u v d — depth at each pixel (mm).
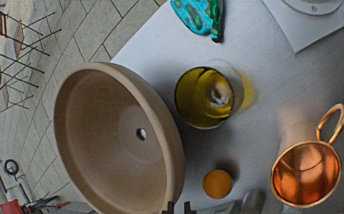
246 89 298
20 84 2955
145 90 245
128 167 414
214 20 281
